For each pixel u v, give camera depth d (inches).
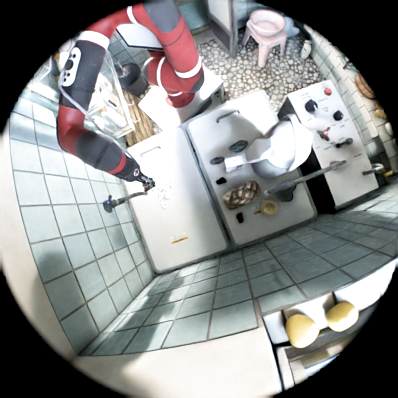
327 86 29.09
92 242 24.98
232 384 8.59
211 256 35.05
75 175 26.42
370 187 28.19
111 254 27.80
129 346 15.59
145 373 11.50
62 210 21.95
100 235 27.08
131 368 12.41
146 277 34.36
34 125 21.29
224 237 34.57
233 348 11.50
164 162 36.47
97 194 29.94
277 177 32.84
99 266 24.49
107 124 42.04
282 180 32.69
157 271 37.00
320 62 50.33
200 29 59.51
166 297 24.76
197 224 35.50
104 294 23.23
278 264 21.66
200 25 58.99
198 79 26.89
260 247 30.67
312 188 36.27
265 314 13.69
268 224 33.23
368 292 12.09
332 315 11.65
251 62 56.81
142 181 27.23
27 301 13.62
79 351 16.10
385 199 25.37
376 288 11.95
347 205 31.09
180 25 16.77
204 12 58.57
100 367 13.18
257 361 9.65
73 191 25.01
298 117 30.53
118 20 15.01
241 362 10.03
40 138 21.81
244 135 33.72
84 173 28.57
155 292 28.31
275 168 23.80
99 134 17.21
